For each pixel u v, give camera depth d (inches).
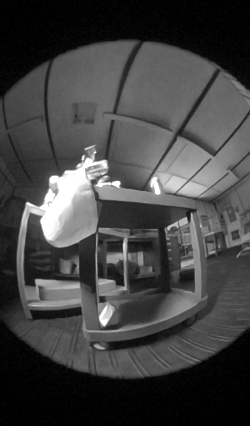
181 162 85.26
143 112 46.44
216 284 27.94
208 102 28.07
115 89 31.20
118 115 45.86
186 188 124.50
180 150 72.90
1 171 46.37
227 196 137.63
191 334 7.24
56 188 32.52
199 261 17.08
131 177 105.74
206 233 127.72
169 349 4.79
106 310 13.93
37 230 74.66
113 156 77.78
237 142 46.78
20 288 9.55
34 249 58.33
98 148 71.23
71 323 13.04
